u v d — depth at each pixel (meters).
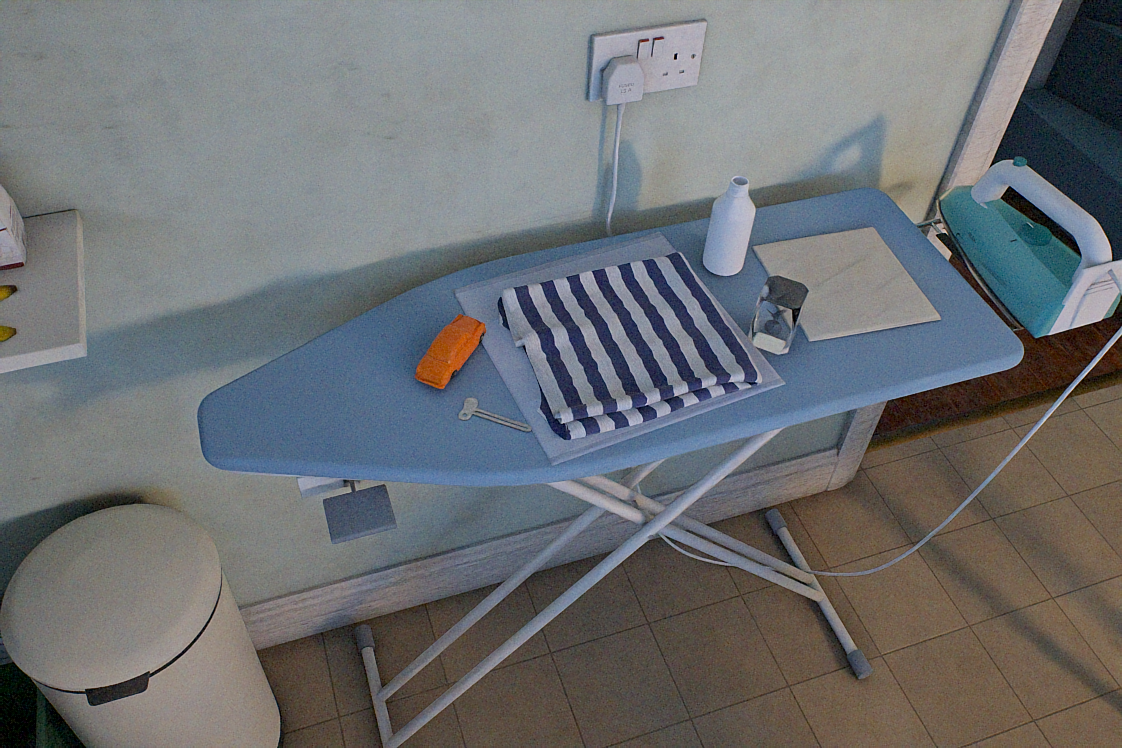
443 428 1.074
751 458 1.962
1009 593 1.973
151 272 1.179
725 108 1.293
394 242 1.269
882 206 1.377
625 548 1.469
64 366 1.236
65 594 1.275
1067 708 1.812
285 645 1.836
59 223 1.067
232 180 1.127
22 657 1.238
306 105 1.090
